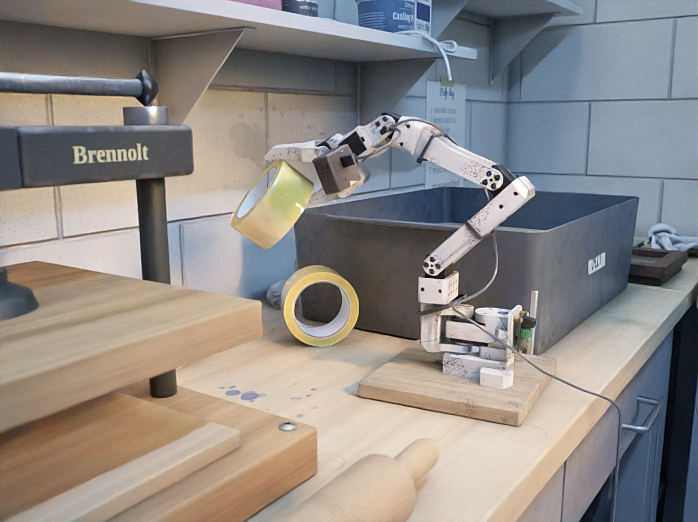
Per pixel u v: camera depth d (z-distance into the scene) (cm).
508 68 201.5
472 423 71.0
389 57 128.8
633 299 120.6
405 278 96.7
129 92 59.7
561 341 97.6
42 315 50.4
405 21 121.9
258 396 78.3
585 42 188.7
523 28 184.6
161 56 97.4
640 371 103.2
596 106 189.9
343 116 137.4
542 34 194.9
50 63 85.7
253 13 83.1
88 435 54.9
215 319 50.4
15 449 52.5
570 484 77.7
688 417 182.7
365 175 82.2
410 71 133.6
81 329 46.9
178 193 104.9
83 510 44.1
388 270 98.0
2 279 51.1
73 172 53.0
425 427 70.1
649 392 111.1
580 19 188.4
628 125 186.0
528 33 184.1
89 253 93.3
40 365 39.8
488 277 89.4
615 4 182.7
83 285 59.9
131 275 99.4
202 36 92.4
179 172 61.7
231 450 55.1
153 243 63.3
